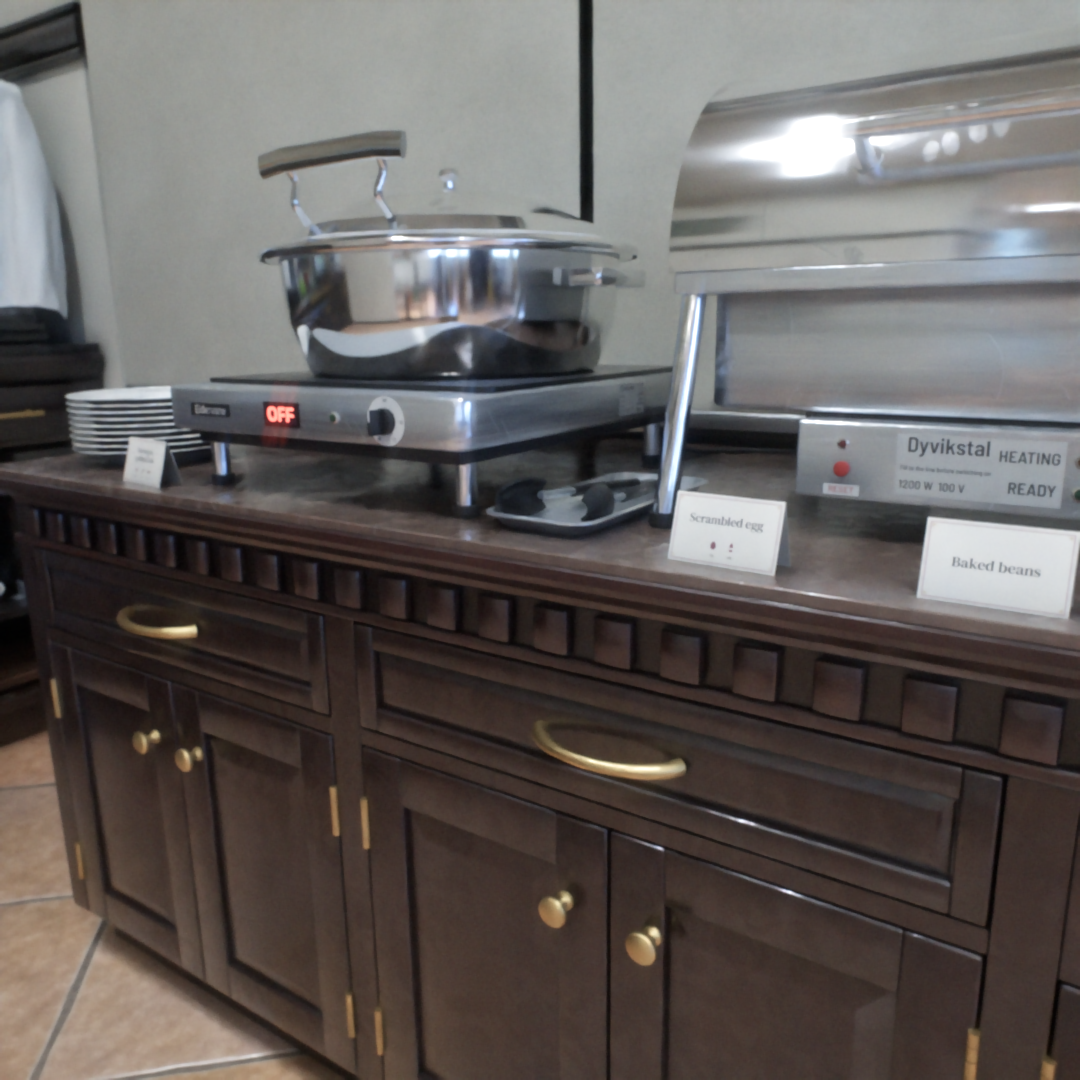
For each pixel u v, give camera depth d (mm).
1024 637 563
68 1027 1326
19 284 2028
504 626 831
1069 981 620
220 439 1068
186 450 1248
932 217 695
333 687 996
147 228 2017
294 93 1692
